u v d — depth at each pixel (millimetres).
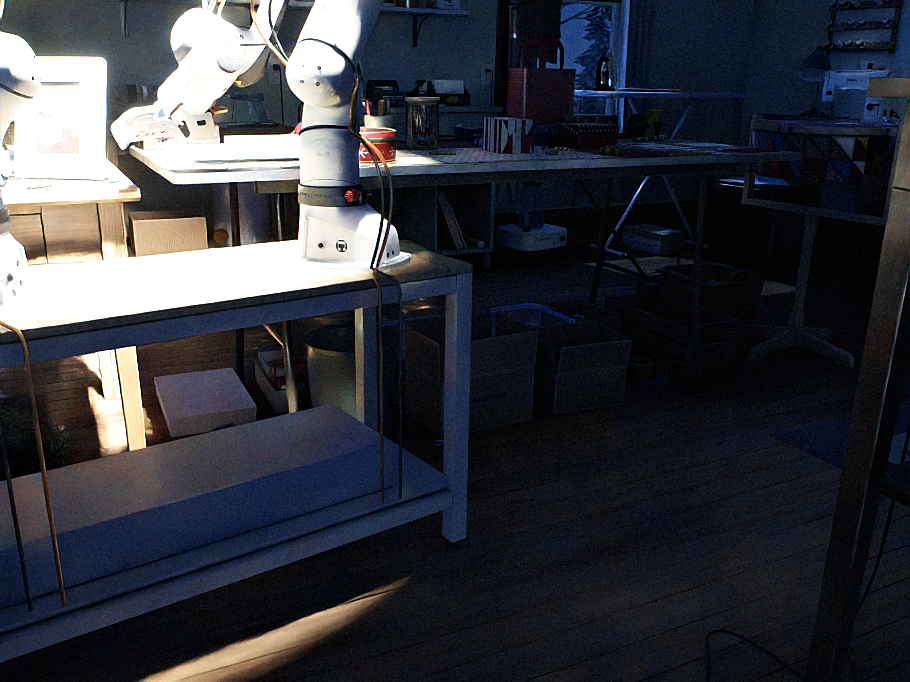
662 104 5009
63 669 1367
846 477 1171
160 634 1459
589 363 2430
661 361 2763
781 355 3012
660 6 4805
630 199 5103
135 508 1377
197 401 2351
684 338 2750
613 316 2990
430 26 4216
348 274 1462
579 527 1834
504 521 1854
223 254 1605
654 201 5192
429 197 4089
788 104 4984
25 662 1381
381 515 1596
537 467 2114
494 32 4383
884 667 1405
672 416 2448
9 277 1197
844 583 1197
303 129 1513
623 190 5059
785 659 1423
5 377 2662
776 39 5000
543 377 2484
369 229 1503
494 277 4105
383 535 1789
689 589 1619
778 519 1881
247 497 1484
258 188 1886
